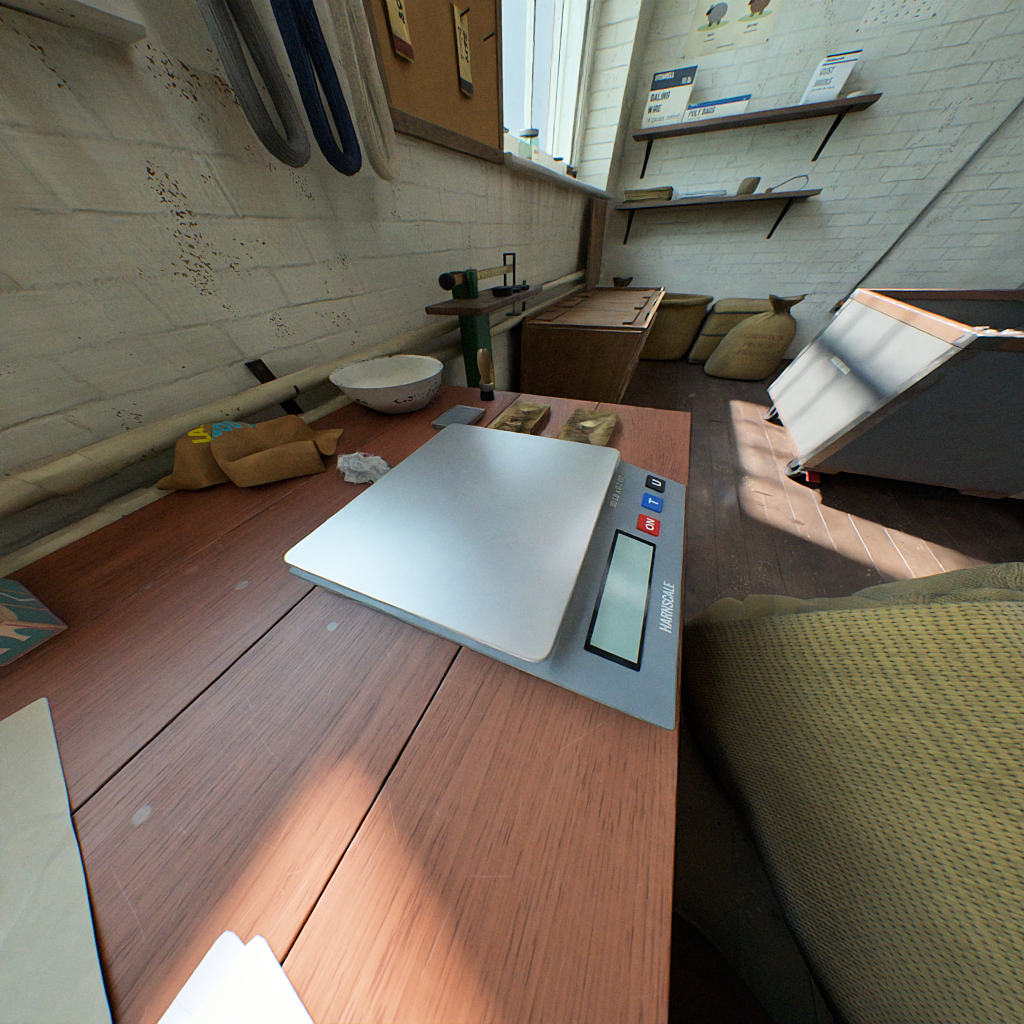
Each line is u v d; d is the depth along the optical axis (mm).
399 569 229
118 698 233
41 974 143
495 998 135
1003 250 1805
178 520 388
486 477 313
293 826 178
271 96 407
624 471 350
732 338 2126
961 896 267
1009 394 820
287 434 499
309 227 547
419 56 597
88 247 354
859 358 1136
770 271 2226
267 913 155
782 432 1707
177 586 310
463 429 395
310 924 152
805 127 1698
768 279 2266
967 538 1097
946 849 277
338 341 682
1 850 174
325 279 606
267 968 142
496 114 840
